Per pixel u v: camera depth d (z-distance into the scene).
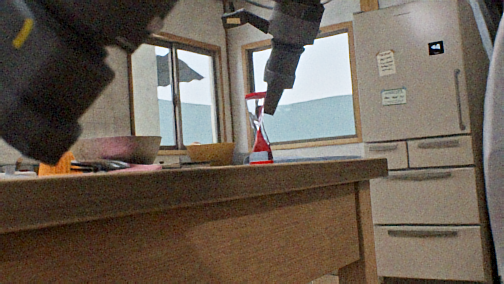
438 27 3.373
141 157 1.032
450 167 3.371
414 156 3.437
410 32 3.472
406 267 3.446
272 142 4.967
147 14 0.317
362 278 1.065
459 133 3.288
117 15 0.305
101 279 0.534
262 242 0.782
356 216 1.076
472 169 3.238
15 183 0.422
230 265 0.712
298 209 0.880
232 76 5.192
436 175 3.322
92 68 0.317
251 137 5.056
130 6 0.306
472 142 3.252
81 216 0.471
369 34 3.629
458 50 3.302
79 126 0.337
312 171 0.843
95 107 3.799
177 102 4.602
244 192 0.682
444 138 3.336
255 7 5.062
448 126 3.323
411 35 3.468
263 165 0.728
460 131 3.283
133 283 0.569
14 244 0.462
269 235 0.799
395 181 3.502
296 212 0.874
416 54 3.447
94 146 1.001
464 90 3.276
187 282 0.639
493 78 0.456
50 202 0.446
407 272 3.442
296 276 0.853
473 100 3.403
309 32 0.923
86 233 0.525
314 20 0.917
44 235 0.486
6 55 0.315
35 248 0.478
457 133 3.294
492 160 0.457
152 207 0.544
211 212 0.690
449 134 3.321
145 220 0.592
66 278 0.501
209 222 0.685
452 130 3.309
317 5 0.912
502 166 0.457
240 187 0.676
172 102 4.598
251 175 0.699
